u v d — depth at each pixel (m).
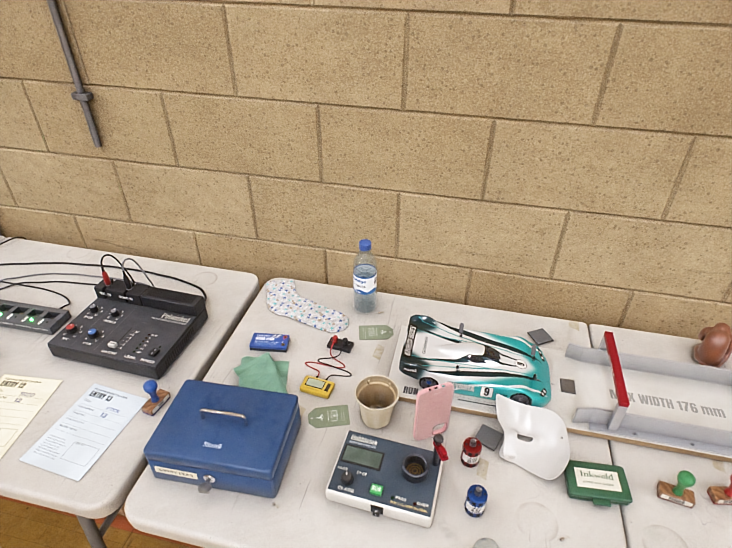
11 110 1.532
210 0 1.212
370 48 1.191
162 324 1.268
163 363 1.178
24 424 1.079
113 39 1.324
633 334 1.318
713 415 1.089
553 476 0.968
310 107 1.310
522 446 1.032
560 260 1.404
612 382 1.162
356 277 1.311
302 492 0.961
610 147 1.198
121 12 1.277
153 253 1.748
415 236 1.466
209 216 1.596
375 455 0.979
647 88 1.108
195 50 1.291
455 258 1.479
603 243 1.345
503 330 1.327
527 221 1.358
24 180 1.686
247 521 0.915
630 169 1.218
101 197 1.652
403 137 1.300
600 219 1.308
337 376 1.195
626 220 1.294
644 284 1.389
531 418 1.073
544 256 1.408
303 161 1.406
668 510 0.936
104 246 1.783
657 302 1.412
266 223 1.562
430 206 1.398
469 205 1.369
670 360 1.158
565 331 1.326
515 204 1.343
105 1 1.270
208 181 1.518
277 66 1.267
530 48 1.115
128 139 1.496
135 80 1.379
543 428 1.052
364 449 0.990
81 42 1.350
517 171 1.284
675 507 0.941
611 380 1.167
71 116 1.495
